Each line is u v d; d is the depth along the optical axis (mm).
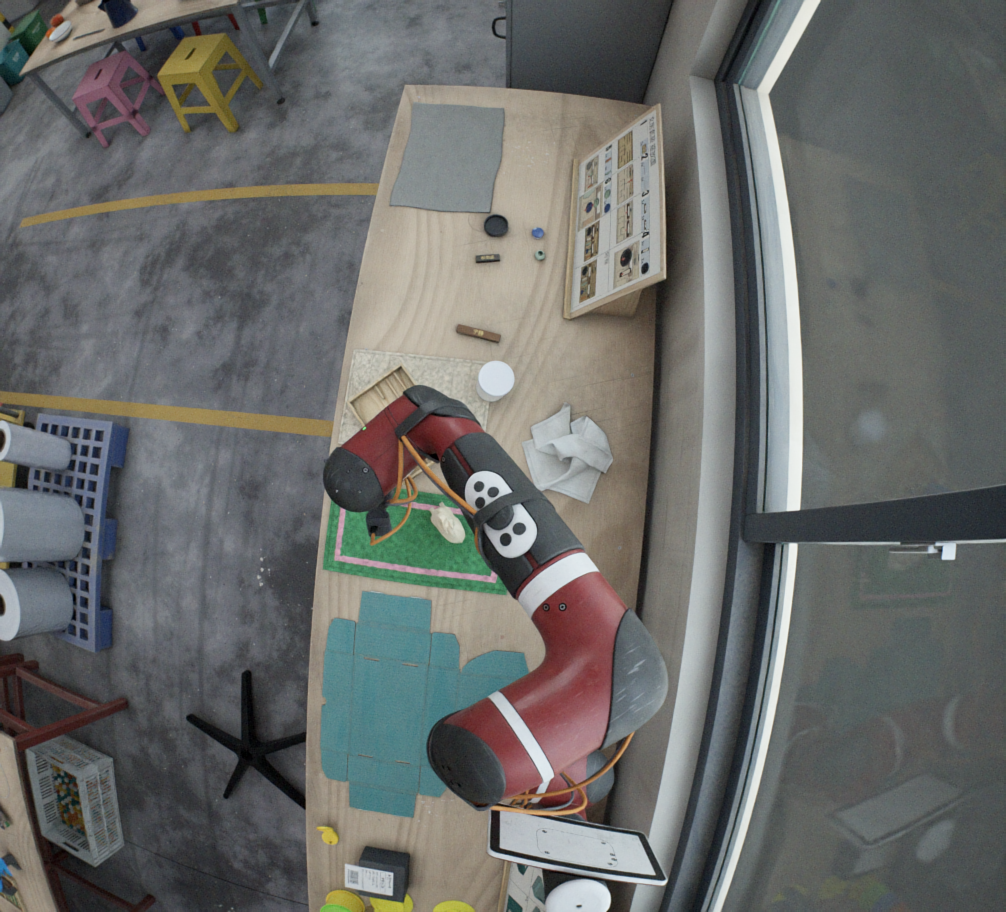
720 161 1040
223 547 2023
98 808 1697
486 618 1213
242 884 1811
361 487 716
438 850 1133
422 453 729
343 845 1132
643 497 1247
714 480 951
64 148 2327
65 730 1470
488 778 454
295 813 1874
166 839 1833
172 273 2183
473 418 709
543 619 566
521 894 1052
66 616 1799
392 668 1195
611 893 984
